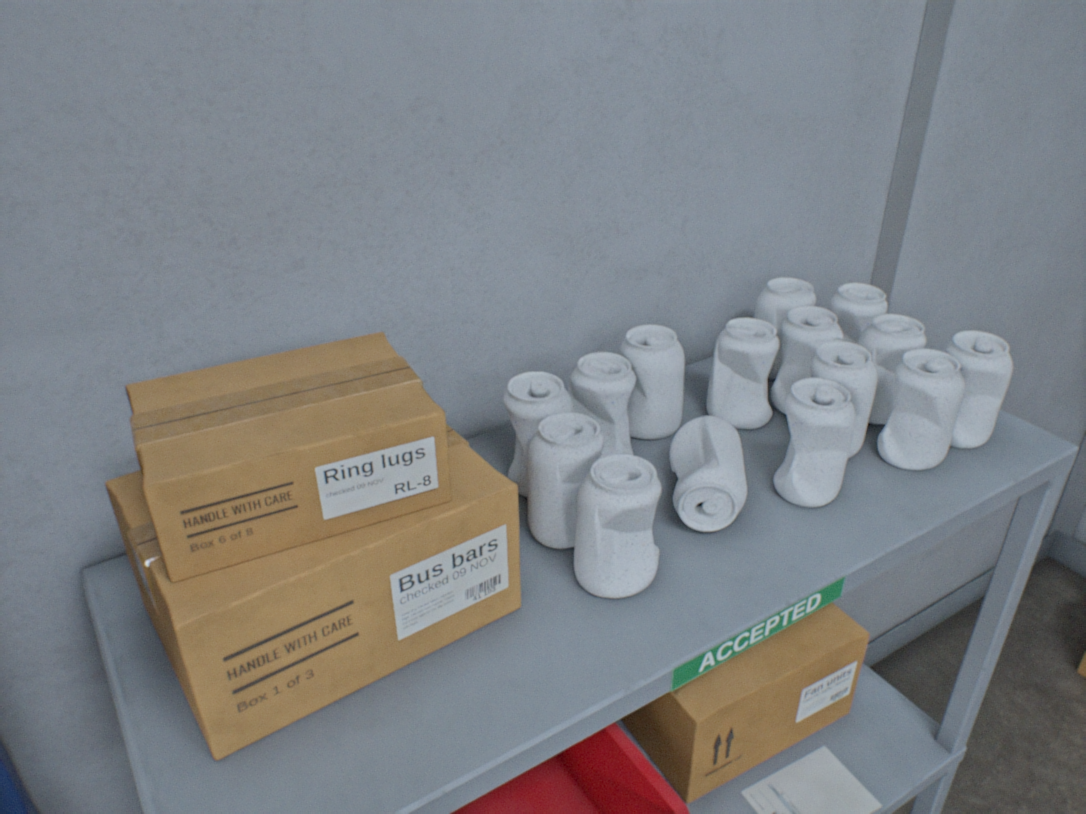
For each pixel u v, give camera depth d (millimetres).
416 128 788
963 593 1983
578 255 953
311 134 739
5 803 796
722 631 717
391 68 751
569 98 861
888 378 969
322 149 749
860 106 1096
